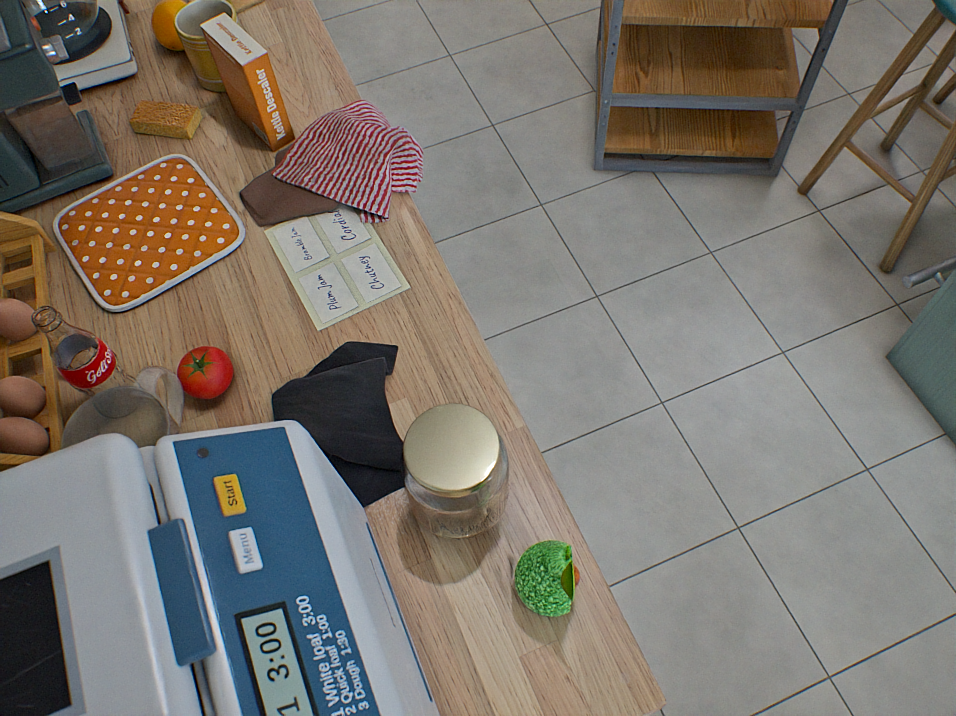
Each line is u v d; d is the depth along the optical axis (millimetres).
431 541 802
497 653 747
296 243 990
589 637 751
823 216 2130
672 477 1787
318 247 984
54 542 495
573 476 1797
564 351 1955
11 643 465
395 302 944
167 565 494
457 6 2600
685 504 1756
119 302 948
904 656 1588
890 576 1665
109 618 471
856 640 1606
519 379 1922
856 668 1580
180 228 997
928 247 2068
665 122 2228
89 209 1018
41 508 506
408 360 905
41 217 1027
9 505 508
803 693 1561
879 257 2059
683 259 2077
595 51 2473
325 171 1016
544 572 689
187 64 1159
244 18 1205
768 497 1757
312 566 545
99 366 800
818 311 1986
